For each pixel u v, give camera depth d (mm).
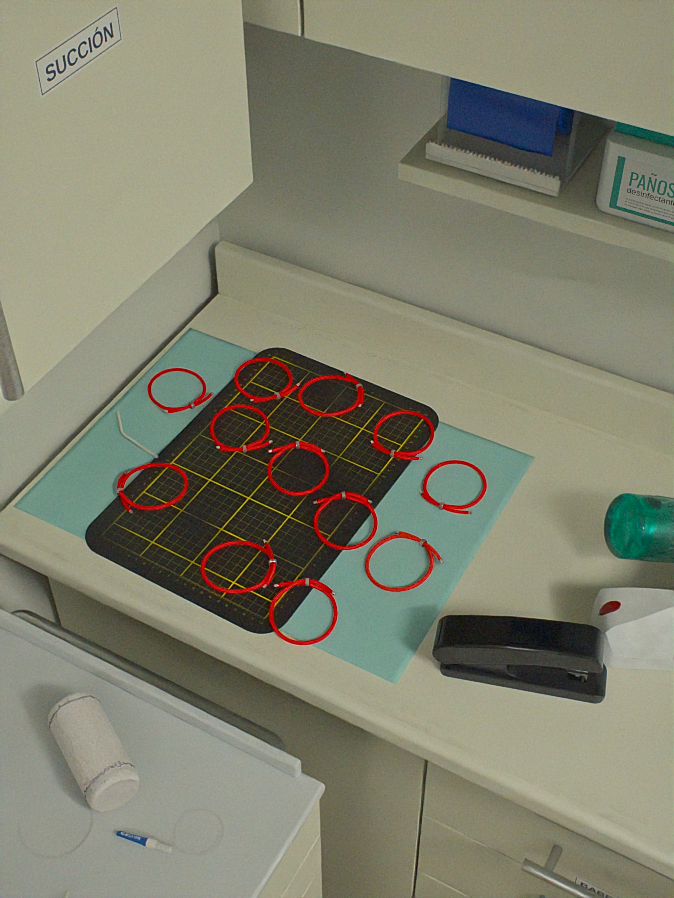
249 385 1385
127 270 787
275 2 834
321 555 1210
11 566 1339
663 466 1297
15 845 1010
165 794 1042
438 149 1072
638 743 1064
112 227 755
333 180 1341
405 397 1370
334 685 1107
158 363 1416
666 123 747
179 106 773
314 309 1439
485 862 1296
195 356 1424
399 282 1391
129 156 744
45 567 1216
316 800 1041
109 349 1360
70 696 1056
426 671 1117
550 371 1315
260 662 1126
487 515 1249
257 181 1400
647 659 1105
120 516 1247
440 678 1111
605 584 1187
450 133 1105
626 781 1038
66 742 1035
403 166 1088
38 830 1019
